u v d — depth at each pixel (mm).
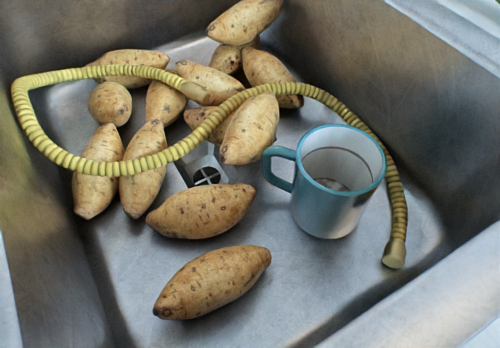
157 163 371
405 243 381
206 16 568
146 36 540
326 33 446
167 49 561
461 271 189
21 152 319
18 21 440
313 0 444
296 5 477
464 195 355
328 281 358
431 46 328
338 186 418
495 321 177
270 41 563
